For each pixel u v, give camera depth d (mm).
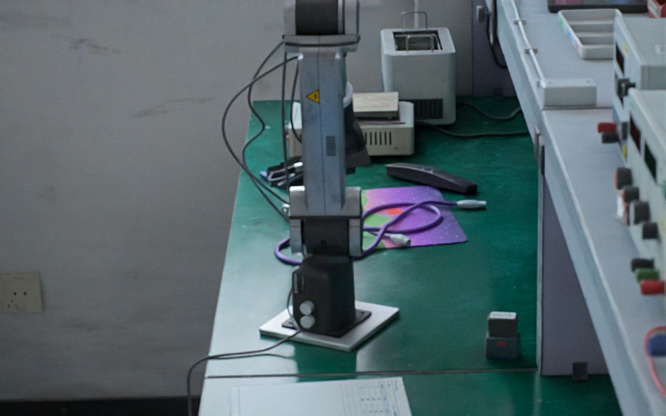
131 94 3531
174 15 3477
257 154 3076
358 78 3521
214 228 3627
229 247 2653
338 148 2259
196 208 3612
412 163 3007
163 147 3568
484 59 3349
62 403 3746
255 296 2470
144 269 3657
